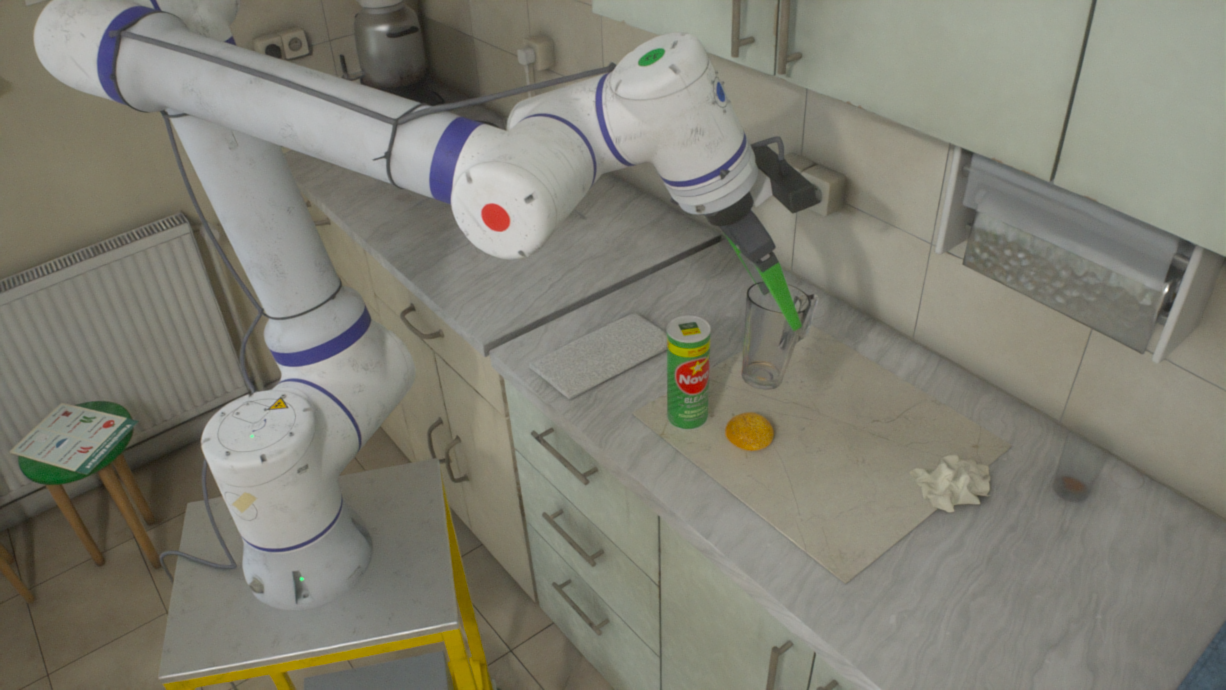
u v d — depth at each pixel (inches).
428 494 57.80
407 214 79.96
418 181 33.60
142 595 90.05
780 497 51.14
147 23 35.06
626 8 52.33
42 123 81.81
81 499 101.43
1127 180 32.55
